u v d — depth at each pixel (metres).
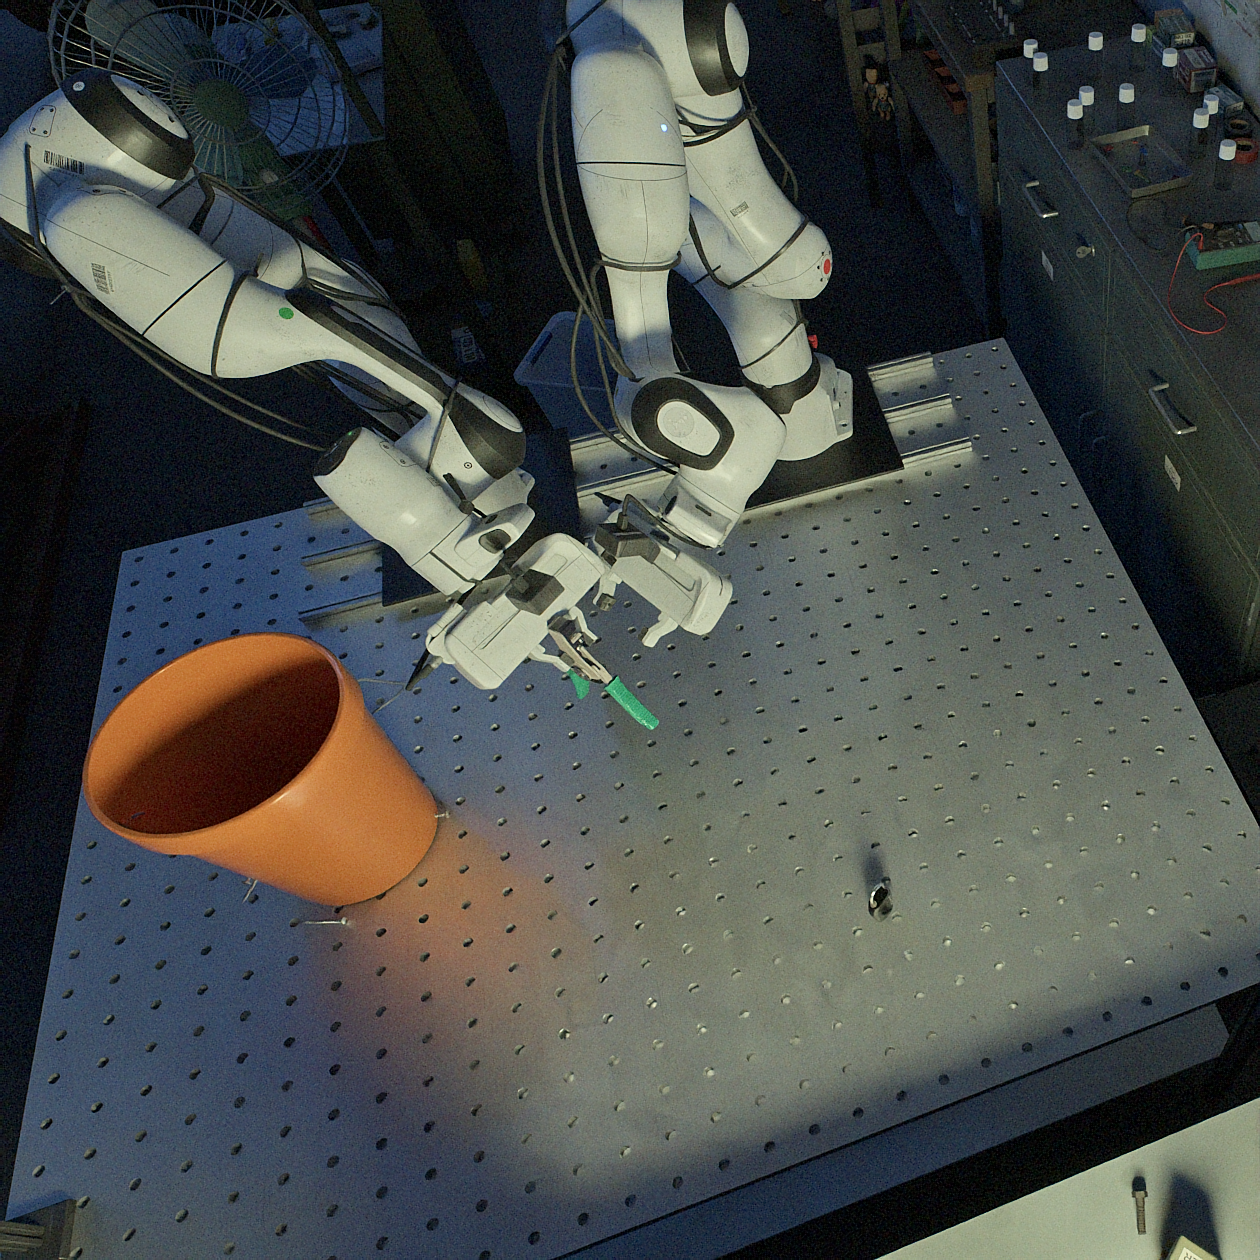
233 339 1.013
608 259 1.134
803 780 1.374
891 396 1.789
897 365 1.803
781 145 3.732
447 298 3.056
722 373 3.050
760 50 4.116
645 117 1.036
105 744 1.097
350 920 1.267
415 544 1.092
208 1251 1.070
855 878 1.297
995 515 1.635
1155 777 1.375
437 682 1.461
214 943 1.252
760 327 1.487
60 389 3.016
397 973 1.231
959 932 1.258
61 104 0.955
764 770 1.382
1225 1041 1.762
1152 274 1.845
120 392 3.008
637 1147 1.124
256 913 1.272
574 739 1.409
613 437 1.232
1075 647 1.505
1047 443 1.724
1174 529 2.043
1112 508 2.403
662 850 1.318
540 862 1.309
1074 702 1.441
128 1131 1.134
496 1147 1.125
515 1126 1.136
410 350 1.124
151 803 1.131
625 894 1.285
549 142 3.746
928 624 1.516
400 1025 1.197
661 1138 1.129
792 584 1.558
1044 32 2.421
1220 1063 1.755
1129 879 1.295
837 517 1.633
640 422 1.144
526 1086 1.160
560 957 1.241
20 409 2.911
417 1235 1.078
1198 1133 0.963
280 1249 1.071
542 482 1.640
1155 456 2.021
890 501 1.652
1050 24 2.443
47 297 3.254
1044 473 1.686
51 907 2.138
